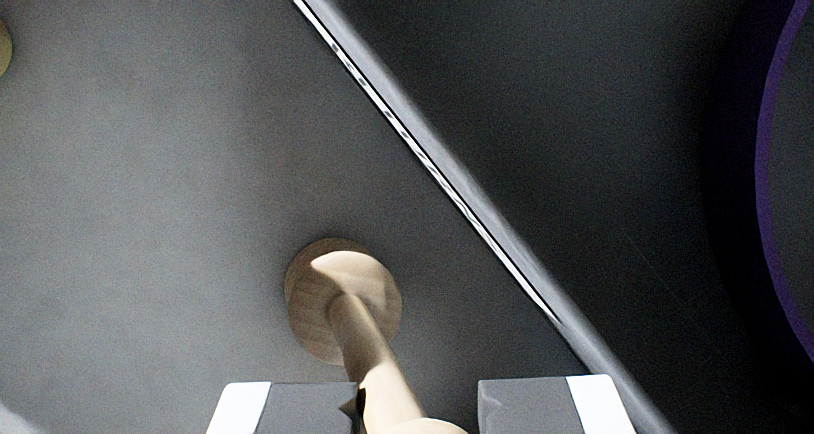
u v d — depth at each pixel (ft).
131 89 0.542
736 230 0.565
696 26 0.592
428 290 0.585
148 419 0.560
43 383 0.547
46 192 0.538
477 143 0.572
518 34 0.571
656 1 0.586
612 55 0.584
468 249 0.587
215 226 0.557
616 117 0.588
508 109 0.574
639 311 0.602
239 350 0.566
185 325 0.559
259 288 0.565
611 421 0.277
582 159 0.586
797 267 0.620
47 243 0.540
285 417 0.285
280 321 0.569
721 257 0.596
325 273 0.485
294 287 0.486
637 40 0.586
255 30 0.552
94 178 0.542
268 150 0.559
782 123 0.609
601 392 0.294
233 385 0.306
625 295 0.599
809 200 0.618
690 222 0.603
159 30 0.542
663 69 0.591
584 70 0.581
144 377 0.557
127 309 0.552
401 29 0.558
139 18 0.539
